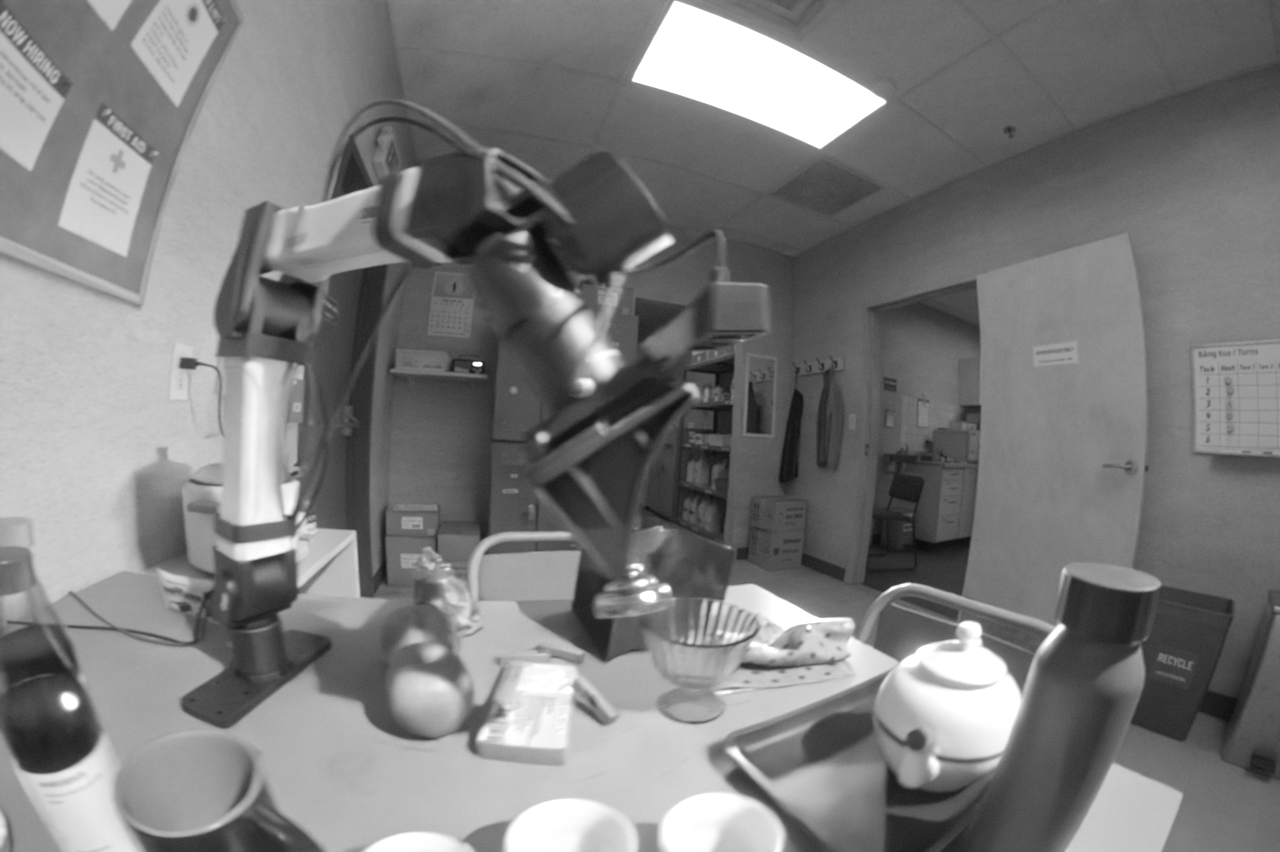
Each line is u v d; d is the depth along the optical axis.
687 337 0.261
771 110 1.869
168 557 0.563
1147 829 0.121
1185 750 0.610
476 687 0.413
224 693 0.269
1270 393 0.643
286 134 0.818
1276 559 0.577
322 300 0.355
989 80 1.267
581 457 0.223
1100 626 0.142
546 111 1.976
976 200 2.000
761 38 1.390
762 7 1.230
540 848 0.202
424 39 1.354
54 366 0.279
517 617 0.611
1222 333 0.836
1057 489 1.551
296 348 0.328
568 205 0.229
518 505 2.618
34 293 0.220
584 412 0.239
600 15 1.323
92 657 0.220
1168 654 0.818
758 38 1.393
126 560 0.438
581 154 2.408
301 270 0.302
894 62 1.360
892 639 0.680
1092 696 0.134
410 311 2.717
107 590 0.349
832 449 3.110
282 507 0.339
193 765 0.138
